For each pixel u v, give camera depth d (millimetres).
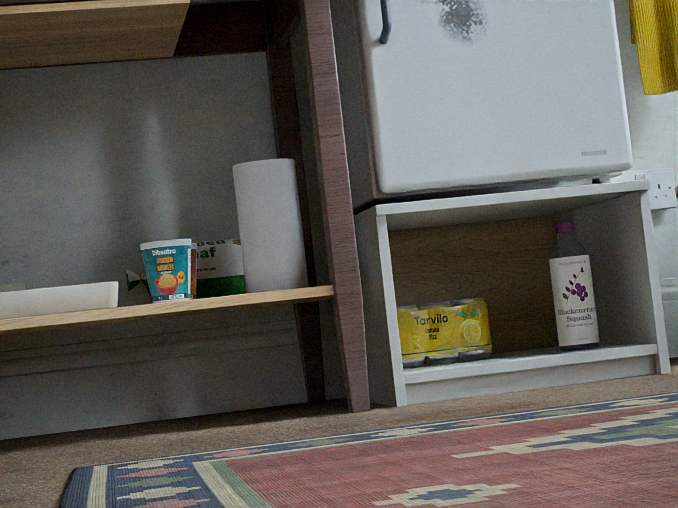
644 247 2446
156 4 2291
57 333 2702
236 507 1182
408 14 2393
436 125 2389
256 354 2751
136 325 2732
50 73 2735
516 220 2861
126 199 2746
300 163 2743
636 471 1134
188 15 2735
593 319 2502
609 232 2596
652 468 1141
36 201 2712
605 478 1112
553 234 2874
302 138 2822
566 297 2497
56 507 1388
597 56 2454
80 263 2720
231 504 1208
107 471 1666
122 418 2693
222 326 2764
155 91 2772
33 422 2660
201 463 1634
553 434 1517
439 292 2819
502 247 2851
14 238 2699
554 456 1301
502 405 2101
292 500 1187
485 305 2609
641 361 2444
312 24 2331
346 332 2307
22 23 2317
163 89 2775
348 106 2549
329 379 2775
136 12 2328
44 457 2081
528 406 2024
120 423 2691
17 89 2720
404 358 2556
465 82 2404
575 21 2451
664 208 2925
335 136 2325
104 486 1486
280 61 2750
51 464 1935
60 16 2298
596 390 2200
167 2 2295
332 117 2326
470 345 2586
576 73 2444
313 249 2810
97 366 2692
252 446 1792
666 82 2883
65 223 2720
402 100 2380
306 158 2821
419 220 2588
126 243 2740
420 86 2388
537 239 2867
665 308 2923
